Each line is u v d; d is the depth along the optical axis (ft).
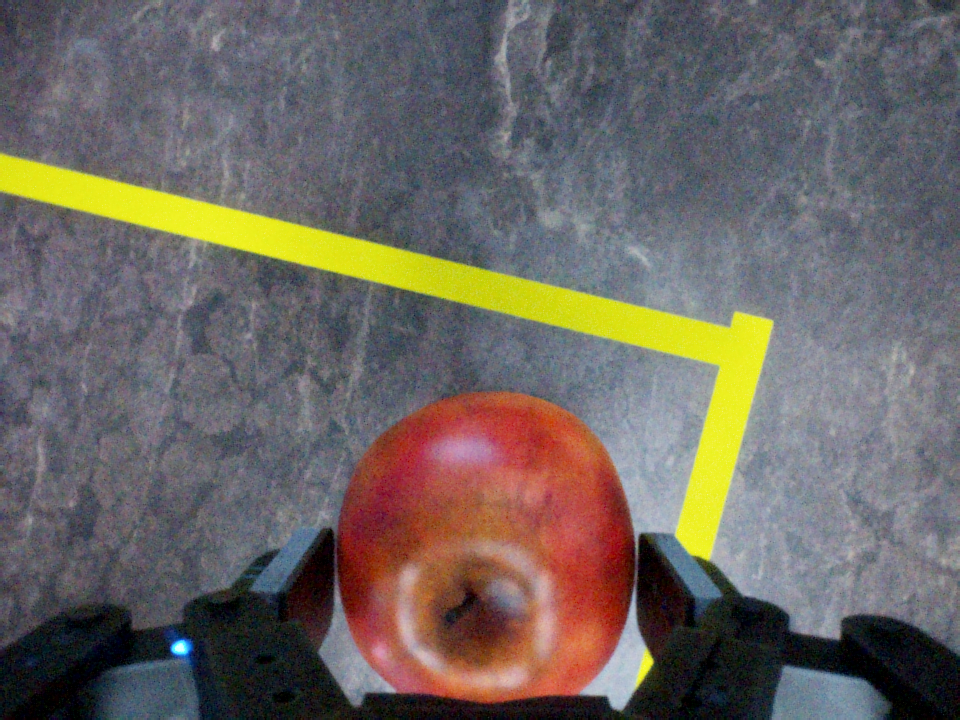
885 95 0.837
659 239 0.865
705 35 0.856
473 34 0.882
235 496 0.922
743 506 0.860
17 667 0.301
